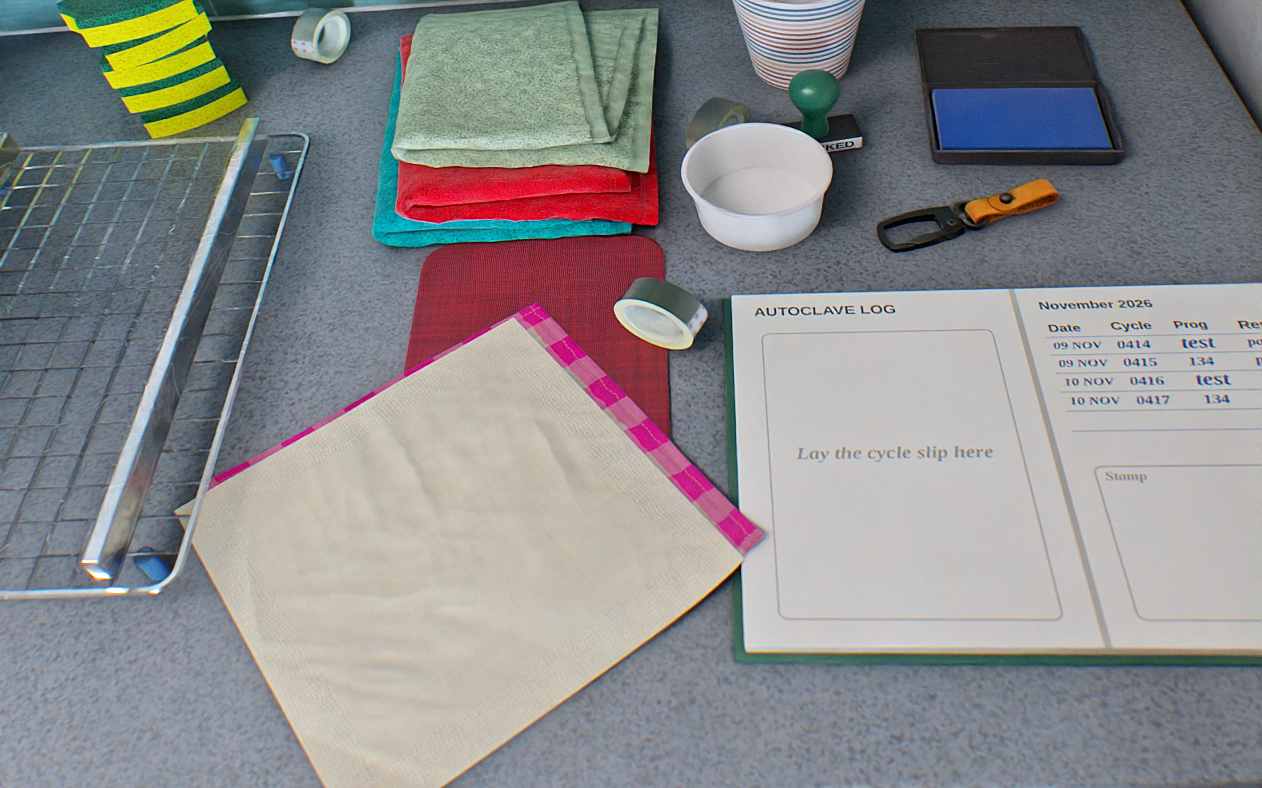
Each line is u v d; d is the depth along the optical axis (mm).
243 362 697
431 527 626
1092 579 565
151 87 875
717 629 575
